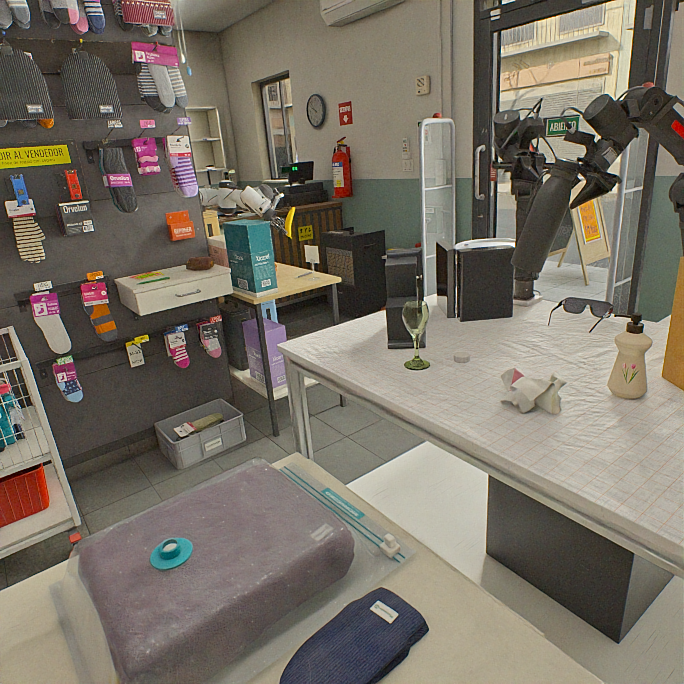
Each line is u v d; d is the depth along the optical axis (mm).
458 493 1694
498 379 1149
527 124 1129
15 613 749
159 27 2041
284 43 4705
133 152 2180
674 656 1106
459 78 3303
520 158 1150
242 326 2790
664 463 813
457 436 949
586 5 2588
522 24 2884
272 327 2513
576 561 1178
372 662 611
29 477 1838
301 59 4568
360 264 4080
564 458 849
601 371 1144
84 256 2158
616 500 742
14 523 1856
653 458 828
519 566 1338
